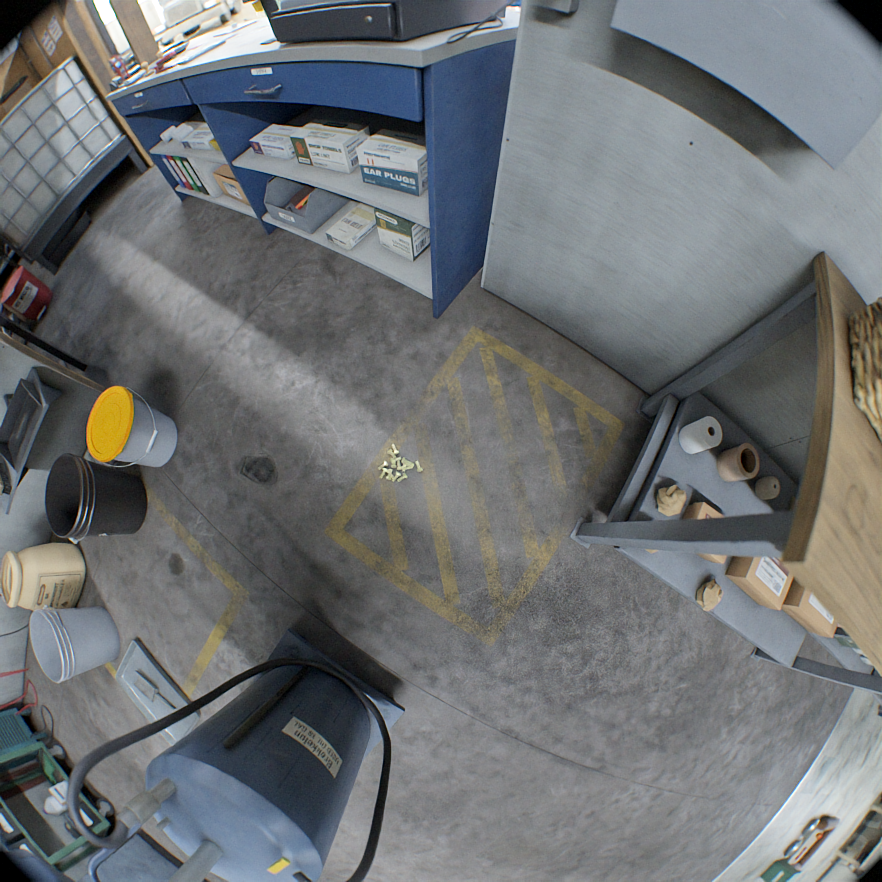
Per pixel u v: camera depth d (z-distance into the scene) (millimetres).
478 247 1150
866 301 336
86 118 804
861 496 257
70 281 1402
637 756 920
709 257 601
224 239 1380
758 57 124
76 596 976
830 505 256
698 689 973
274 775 415
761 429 897
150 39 456
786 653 771
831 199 264
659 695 978
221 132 787
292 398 1200
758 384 778
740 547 406
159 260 1374
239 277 1322
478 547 1101
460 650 1032
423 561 1091
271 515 1115
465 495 1135
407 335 1251
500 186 803
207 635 1018
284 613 1048
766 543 344
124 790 766
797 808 660
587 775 912
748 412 892
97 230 1501
